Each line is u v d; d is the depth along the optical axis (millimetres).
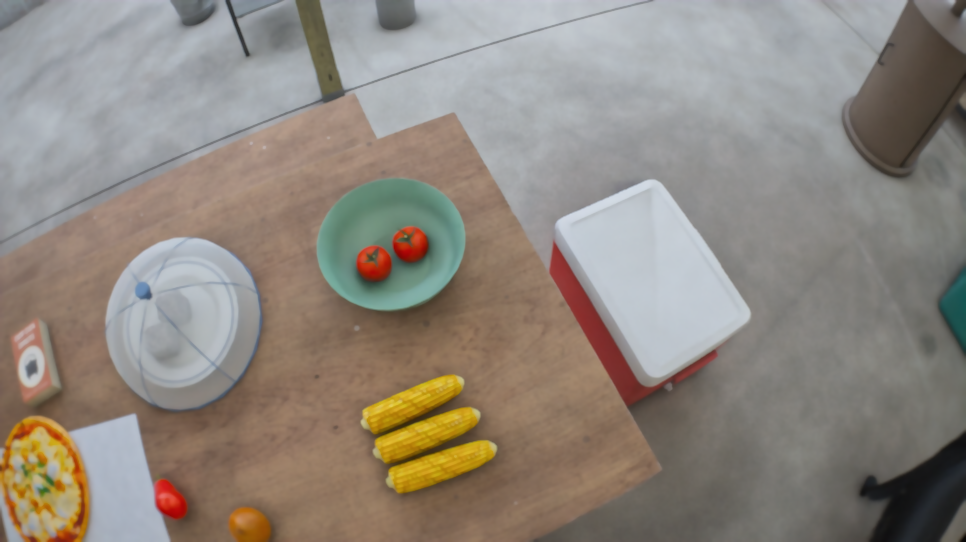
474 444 766
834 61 2457
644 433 1463
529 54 2421
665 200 1482
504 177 2026
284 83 2350
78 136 2219
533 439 801
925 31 1510
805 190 1967
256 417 814
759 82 2334
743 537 1220
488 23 2557
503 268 985
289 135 1574
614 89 2290
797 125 2176
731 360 1581
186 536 667
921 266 1717
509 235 1025
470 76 2341
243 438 789
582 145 2110
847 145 2108
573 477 760
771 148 2097
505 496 745
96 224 1389
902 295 1651
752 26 2593
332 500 736
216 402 825
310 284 968
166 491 669
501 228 1035
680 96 2269
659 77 2337
